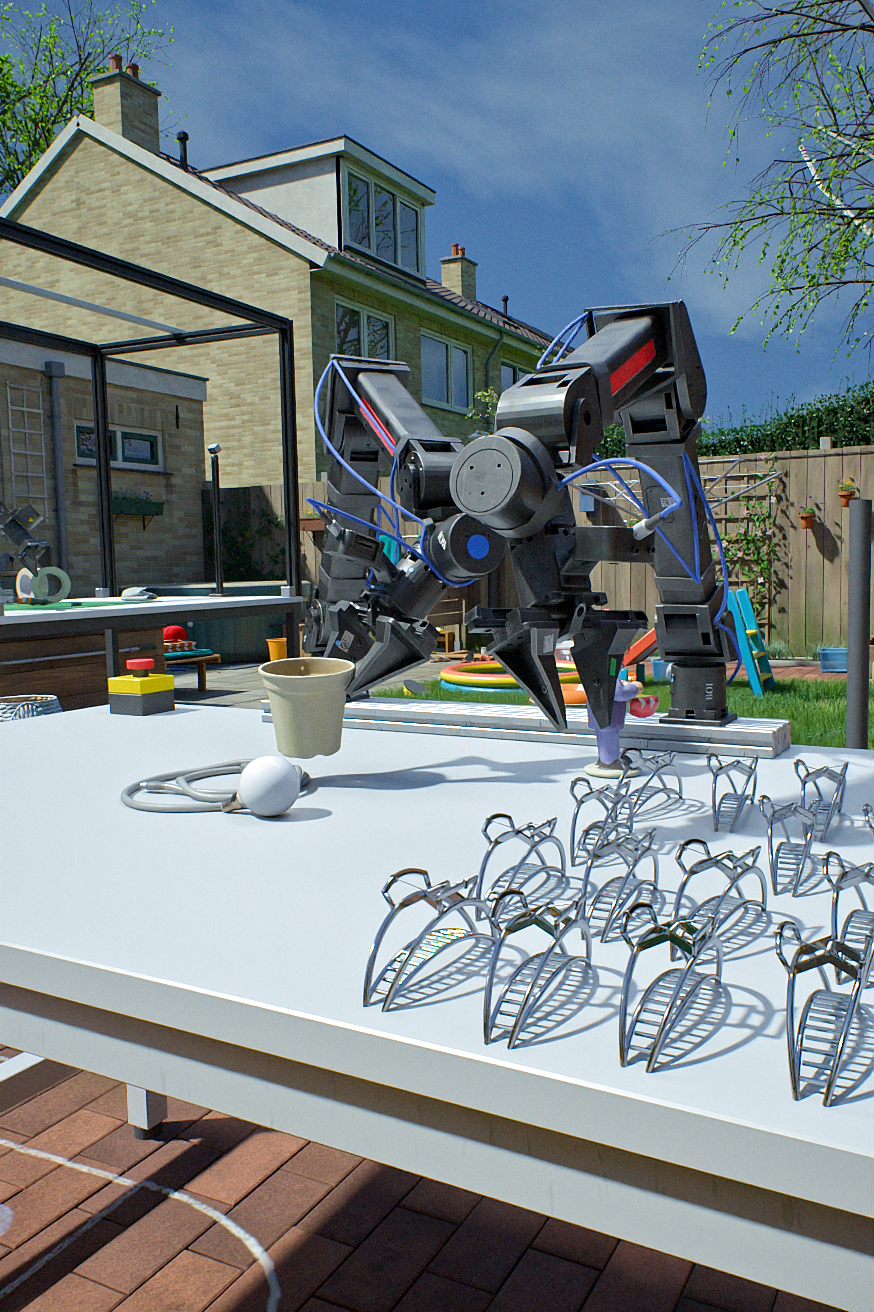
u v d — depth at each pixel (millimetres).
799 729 5222
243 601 3551
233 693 7764
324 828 868
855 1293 400
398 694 6767
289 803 902
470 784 1028
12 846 832
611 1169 446
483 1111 464
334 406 1261
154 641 6945
